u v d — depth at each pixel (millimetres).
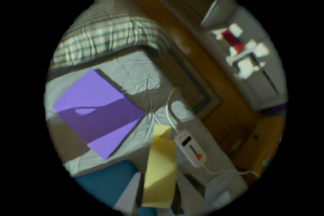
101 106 298
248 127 791
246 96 1178
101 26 287
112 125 291
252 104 1163
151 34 367
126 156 286
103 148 269
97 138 272
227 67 1152
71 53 265
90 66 332
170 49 1133
